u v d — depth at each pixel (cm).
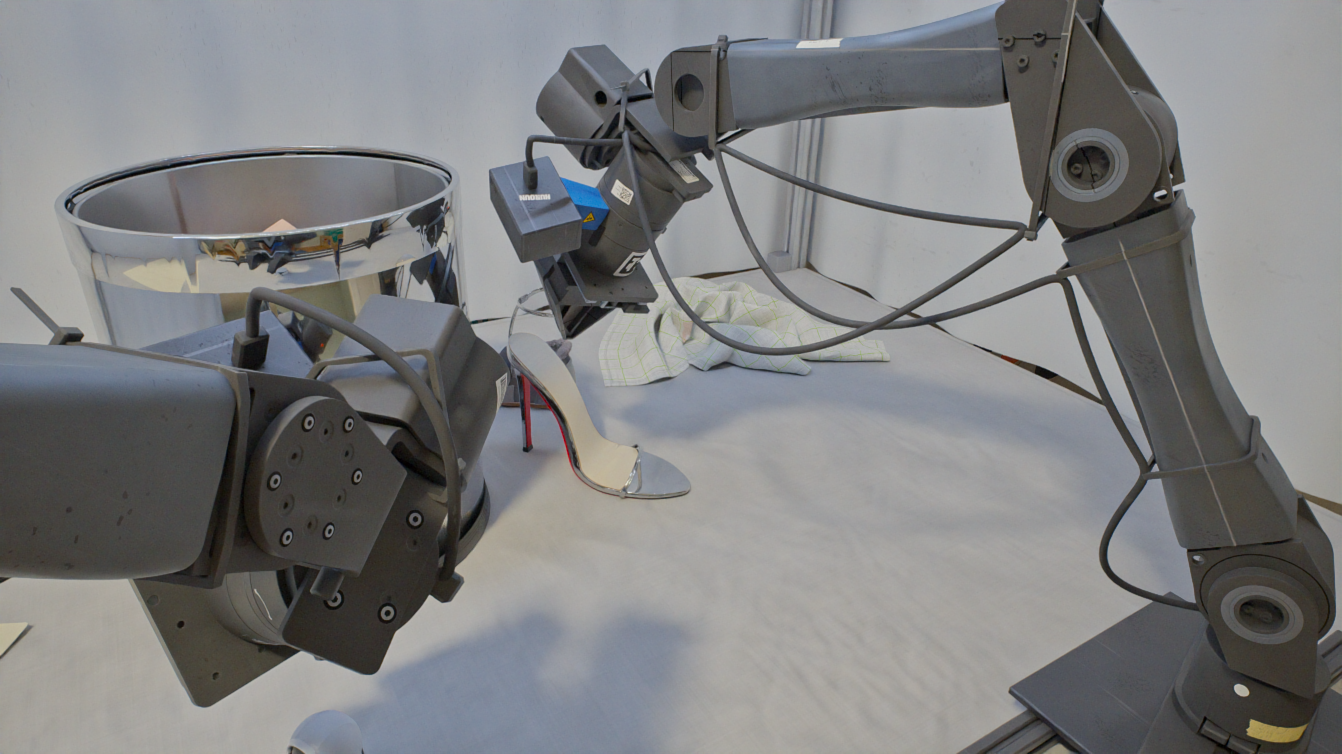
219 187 69.5
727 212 131.0
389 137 98.8
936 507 78.4
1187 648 59.4
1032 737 52.9
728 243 133.2
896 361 106.7
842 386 100.0
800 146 127.9
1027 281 104.2
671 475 80.9
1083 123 42.3
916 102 47.7
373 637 30.3
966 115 106.3
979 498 79.9
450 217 60.2
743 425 91.1
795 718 56.3
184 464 20.4
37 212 85.0
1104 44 46.6
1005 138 101.2
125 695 56.5
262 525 22.8
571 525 74.5
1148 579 70.0
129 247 49.7
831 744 54.5
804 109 51.5
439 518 33.1
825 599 66.8
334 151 72.2
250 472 22.6
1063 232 46.0
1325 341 78.1
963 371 104.6
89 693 56.5
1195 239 85.0
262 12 88.2
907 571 70.1
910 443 88.7
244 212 71.5
